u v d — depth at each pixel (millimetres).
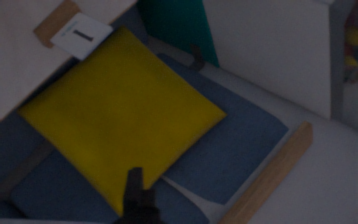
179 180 1112
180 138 1101
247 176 1085
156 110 1099
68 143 1060
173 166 1133
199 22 1281
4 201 1156
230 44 1253
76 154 1055
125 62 1138
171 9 1334
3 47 701
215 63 1371
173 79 1155
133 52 1161
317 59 1043
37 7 717
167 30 1439
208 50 1355
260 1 1040
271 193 1091
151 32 1522
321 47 1004
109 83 1108
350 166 1104
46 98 1096
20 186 1169
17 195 1154
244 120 1177
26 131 1158
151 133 1078
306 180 1111
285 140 1123
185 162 1134
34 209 1122
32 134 1177
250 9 1086
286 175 1133
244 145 1135
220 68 1410
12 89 746
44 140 1224
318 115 1221
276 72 1195
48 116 1076
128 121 1075
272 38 1107
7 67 722
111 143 1053
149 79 1127
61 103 1085
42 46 756
